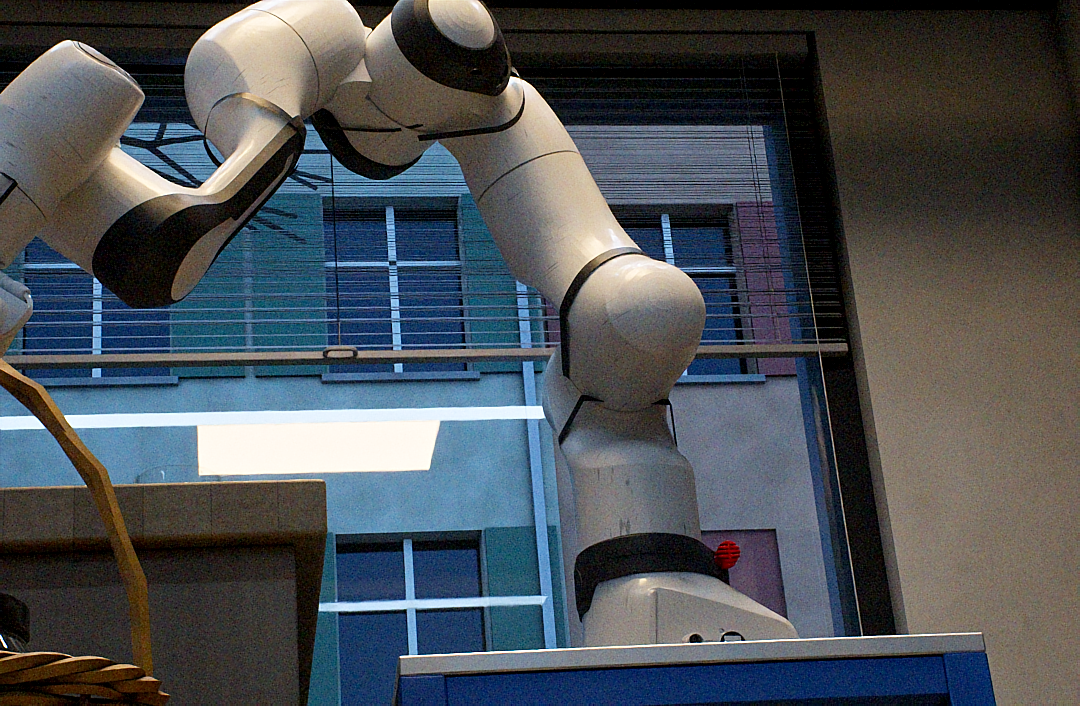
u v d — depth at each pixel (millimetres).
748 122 4137
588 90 3833
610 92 3845
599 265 1882
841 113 3754
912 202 3693
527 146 1954
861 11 3853
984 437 3514
